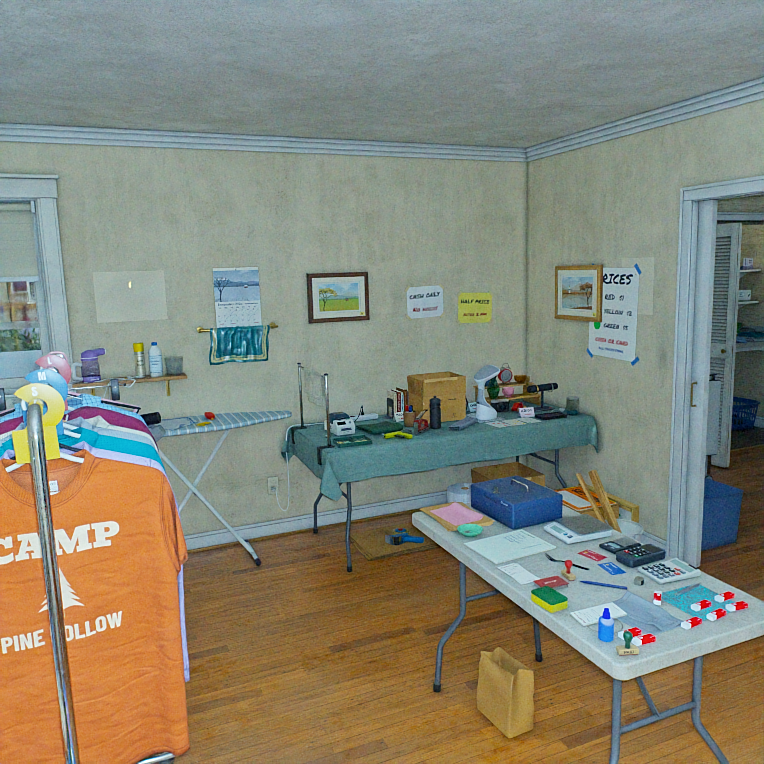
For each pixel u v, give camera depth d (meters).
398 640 3.210
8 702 1.311
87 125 3.691
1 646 1.292
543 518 2.629
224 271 4.166
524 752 2.447
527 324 5.074
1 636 1.290
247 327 4.174
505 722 2.528
